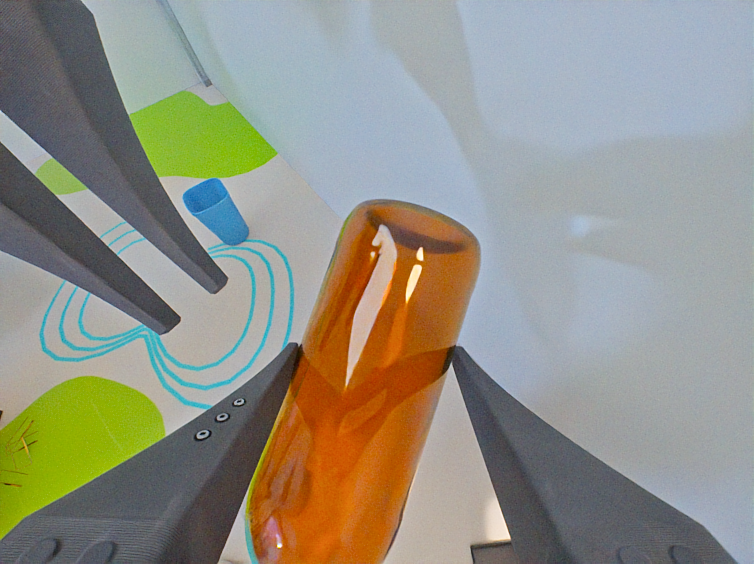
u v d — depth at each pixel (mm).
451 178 229
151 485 56
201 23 553
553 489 58
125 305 91
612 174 135
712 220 115
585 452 68
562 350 241
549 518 54
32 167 715
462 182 222
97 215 615
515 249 217
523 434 73
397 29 187
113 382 442
